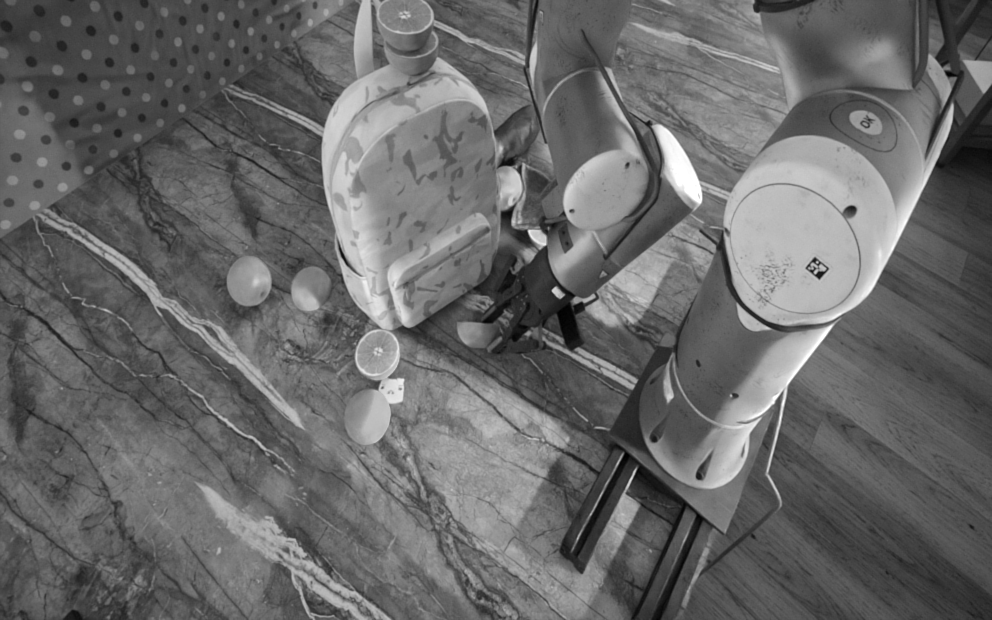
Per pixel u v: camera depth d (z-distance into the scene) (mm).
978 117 2062
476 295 875
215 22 1095
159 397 779
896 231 357
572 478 717
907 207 365
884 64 379
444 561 662
